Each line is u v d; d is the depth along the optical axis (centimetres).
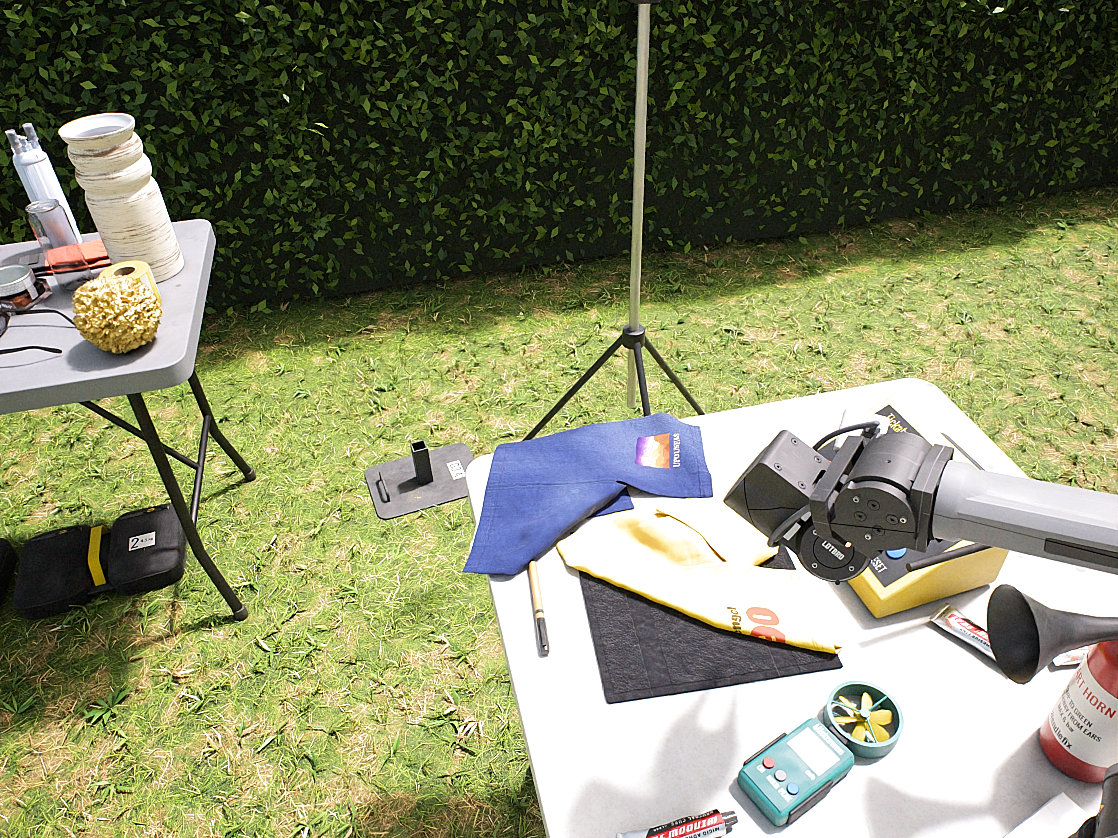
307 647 184.6
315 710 172.2
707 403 248.3
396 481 225.3
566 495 110.6
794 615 96.0
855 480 57.2
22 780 162.0
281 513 217.8
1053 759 81.4
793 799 77.5
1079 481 217.4
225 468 232.4
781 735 82.8
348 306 298.1
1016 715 86.2
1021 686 88.9
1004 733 84.7
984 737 84.5
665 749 84.7
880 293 294.3
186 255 173.7
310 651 183.7
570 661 93.3
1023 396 246.1
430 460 231.5
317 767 162.4
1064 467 221.7
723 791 81.1
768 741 85.0
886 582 94.3
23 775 162.8
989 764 82.2
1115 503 51.1
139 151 152.9
